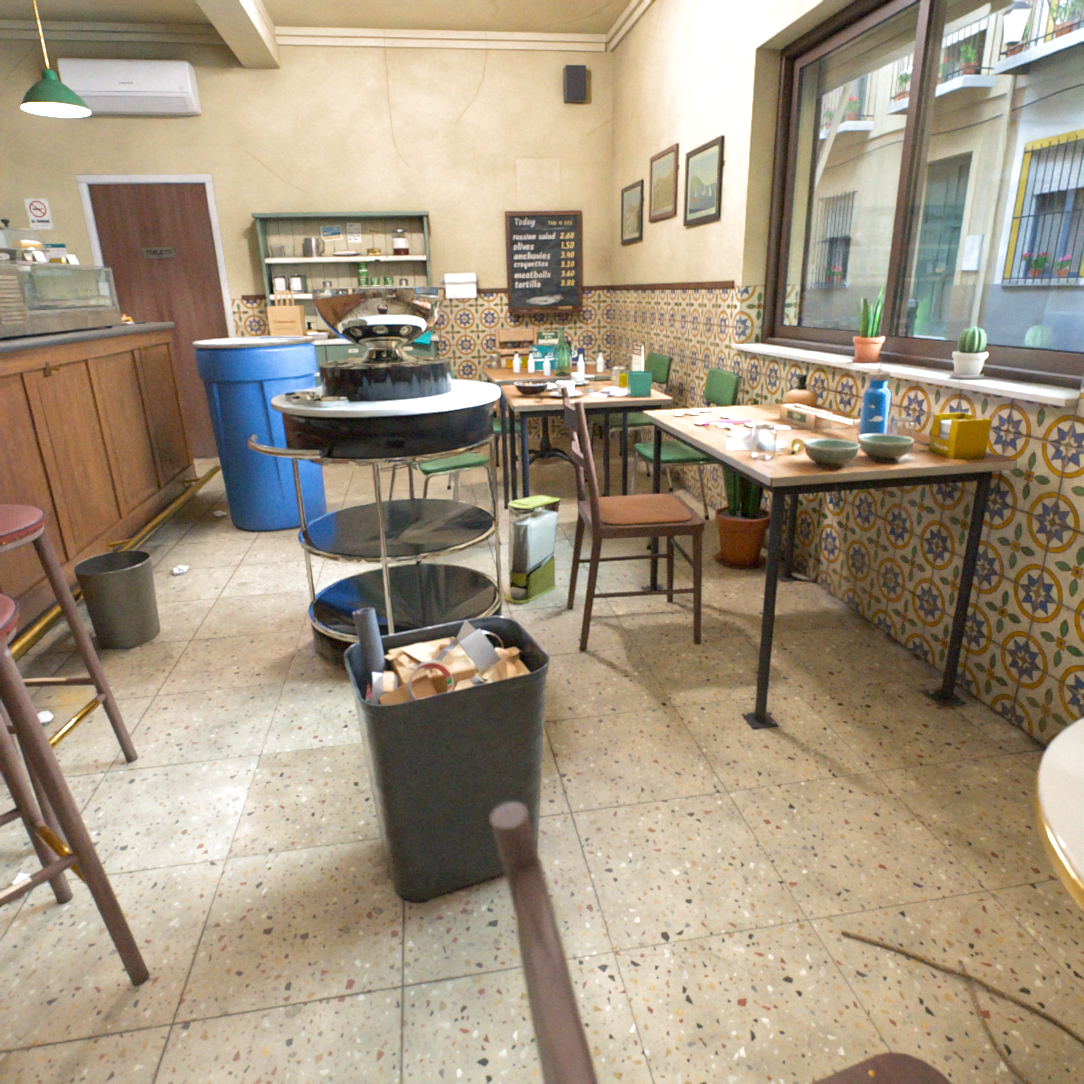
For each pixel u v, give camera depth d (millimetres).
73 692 2381
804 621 2738
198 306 5479
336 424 2143
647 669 2426
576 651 2559
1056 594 1897
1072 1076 1160
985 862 1588
